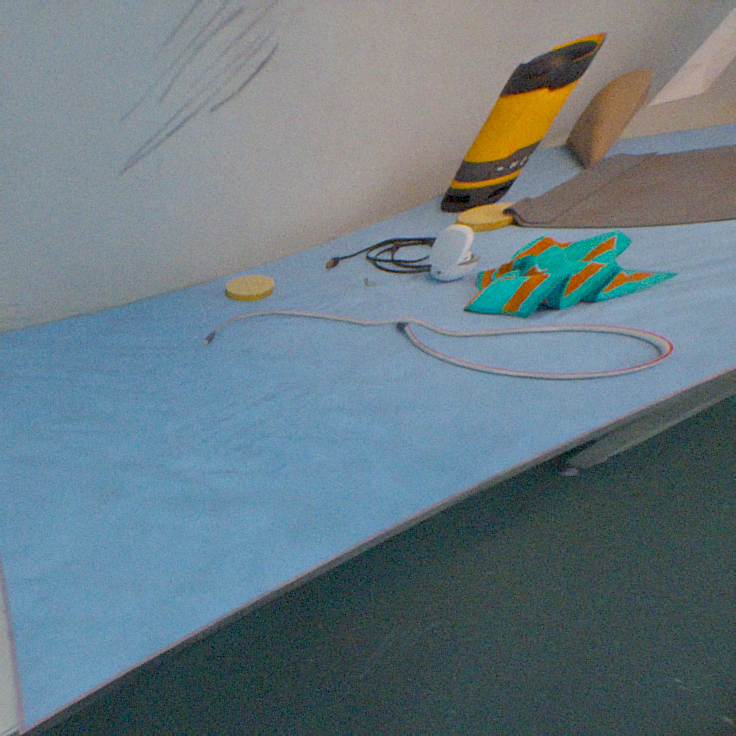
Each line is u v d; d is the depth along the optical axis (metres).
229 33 0.539
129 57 0.506
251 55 0.562
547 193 0.696
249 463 0.345
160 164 0.580
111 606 0.253
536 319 0.465
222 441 0.370
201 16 0.518
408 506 0.295
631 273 0.494
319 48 0.600
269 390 0.428
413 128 0.753
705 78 0.863
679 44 0.968
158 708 0.824
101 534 0.298
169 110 0.550
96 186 0.560
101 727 0.809
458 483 0.308
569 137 0.854
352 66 0.636
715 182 0.611
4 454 0.378
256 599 0.249
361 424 0.371
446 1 0.657
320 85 0.627
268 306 0.587
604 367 0.389
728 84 0.865
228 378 0.453
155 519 0.305
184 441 0.375
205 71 0.547
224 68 0.555
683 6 0.907
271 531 0.288
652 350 0.397
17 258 0.572
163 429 0.391
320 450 0.349
